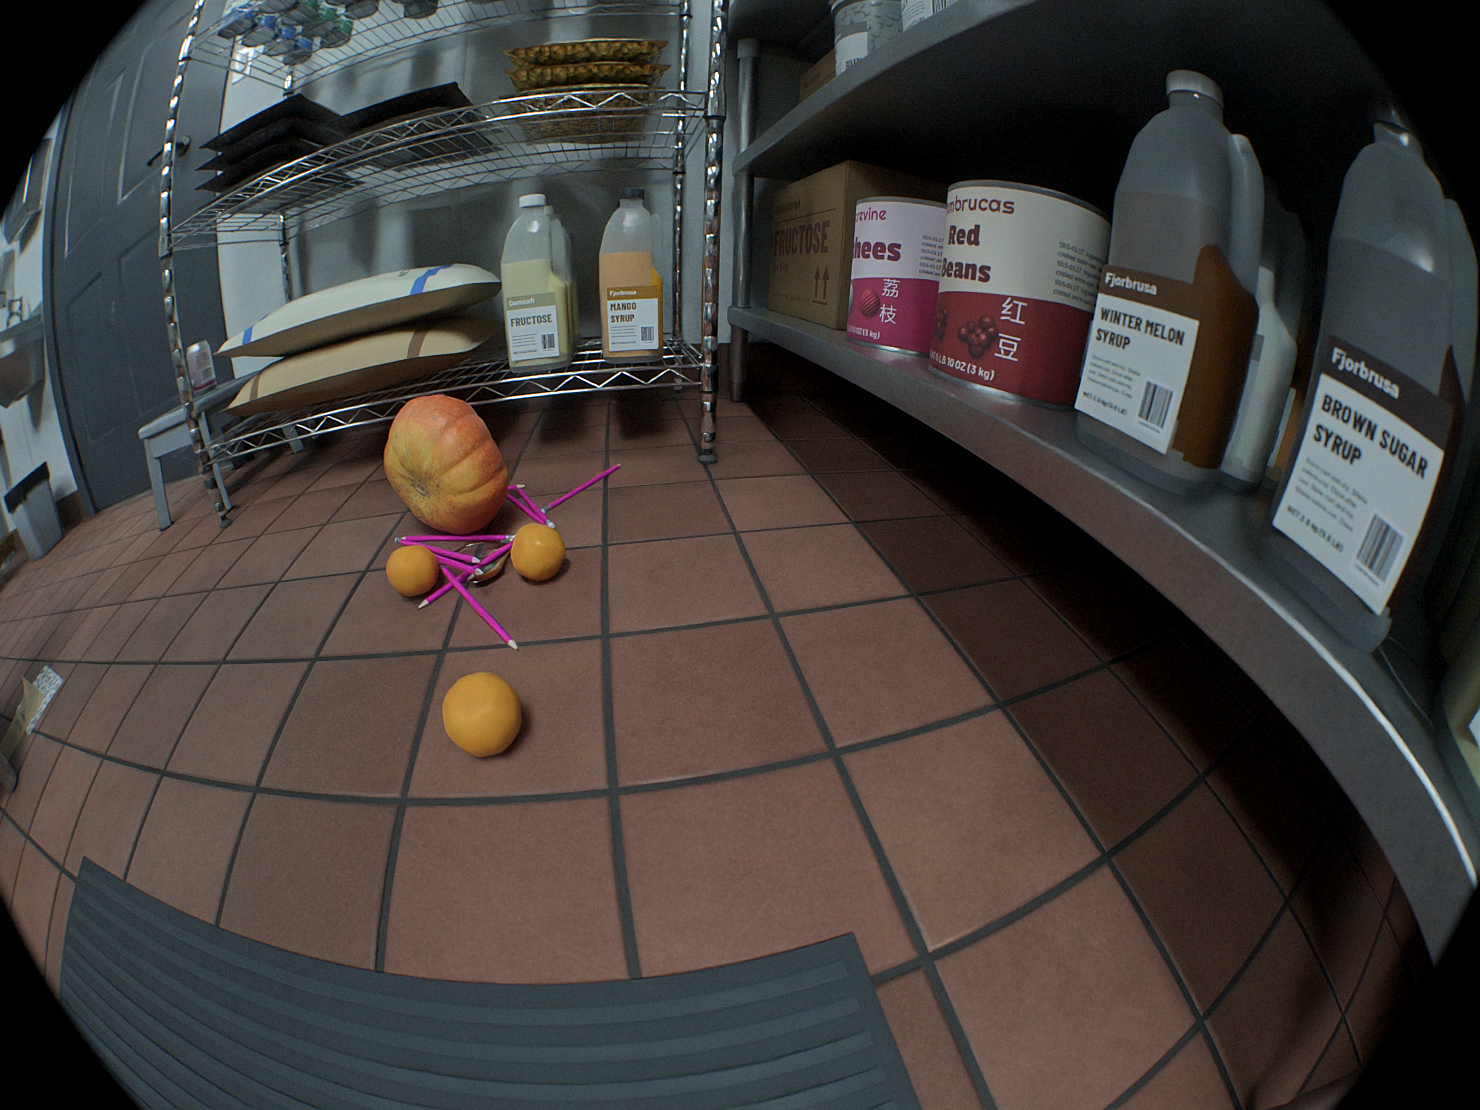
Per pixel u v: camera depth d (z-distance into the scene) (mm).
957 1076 133
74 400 429
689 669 391
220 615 380
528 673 375
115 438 604
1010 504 693
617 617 443
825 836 270
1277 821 197
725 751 325
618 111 513
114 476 651
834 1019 170
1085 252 262
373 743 293
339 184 494
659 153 814
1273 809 208
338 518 594
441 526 522
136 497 732
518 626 424
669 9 600
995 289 308
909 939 208
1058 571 537
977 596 487
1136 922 182
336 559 500
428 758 292
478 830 253
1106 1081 99
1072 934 190
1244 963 117
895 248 438
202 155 362
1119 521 203
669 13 592
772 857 258
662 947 207
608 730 337
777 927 220
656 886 239
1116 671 382
